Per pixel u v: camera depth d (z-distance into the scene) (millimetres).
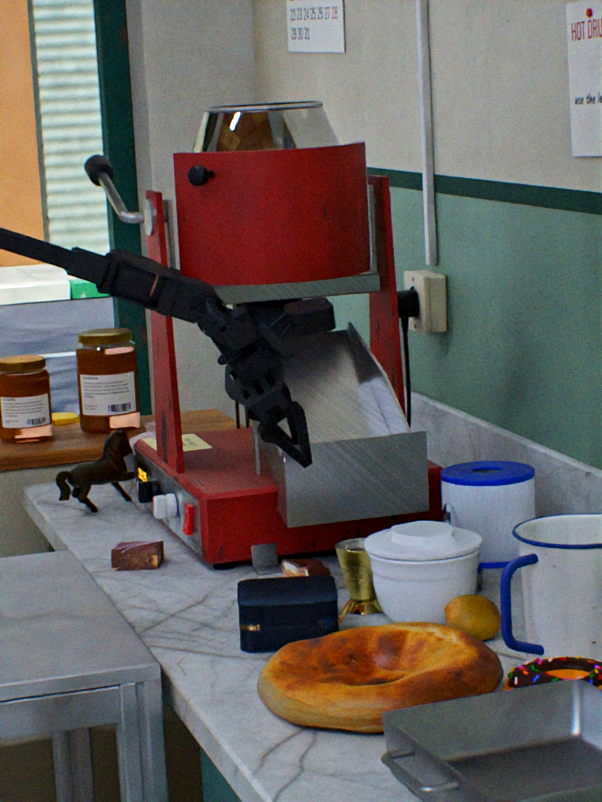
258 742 1650
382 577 1928
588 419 2218
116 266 1964
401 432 2187
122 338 2870
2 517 2780
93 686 1803
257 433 2197
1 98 14367
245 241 2243
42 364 2845
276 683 1683
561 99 2204
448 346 2634
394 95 2746
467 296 2548
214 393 3505
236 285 2326
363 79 2871
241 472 2297
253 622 1895
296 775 1569
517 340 2398
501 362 2455
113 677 1807
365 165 2334
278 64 3295
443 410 2631
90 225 14796
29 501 2678
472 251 2515
